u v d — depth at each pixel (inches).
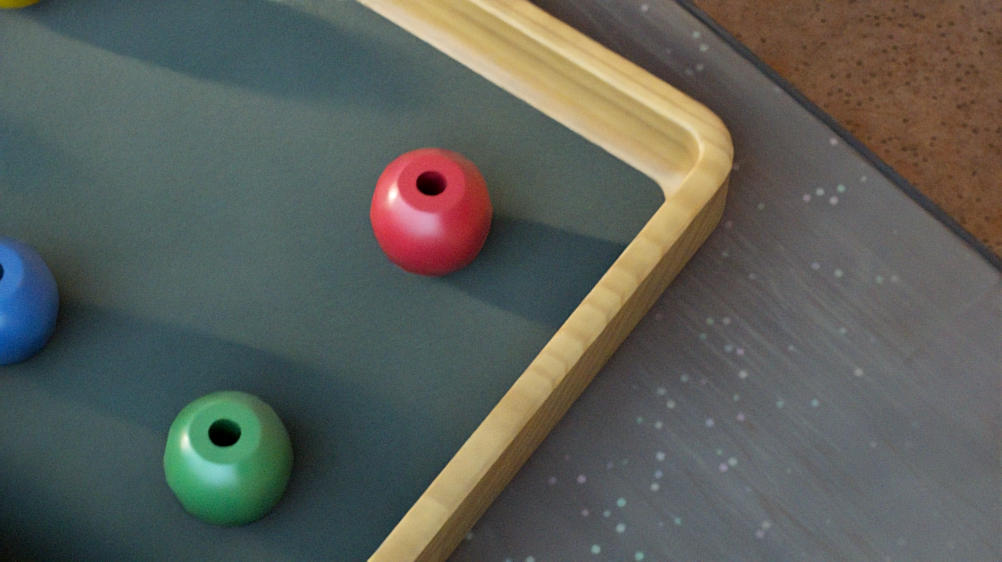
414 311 18.22
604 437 18.00
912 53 58.99
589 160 18.91
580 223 18.63
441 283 18.35
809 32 59.24
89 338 18.06
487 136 19.01
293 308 18.22
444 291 18.31
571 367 17.33
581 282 18.37
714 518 17.69
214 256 18.43
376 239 18.53
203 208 18.64
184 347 18.04
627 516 17.69
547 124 19.07
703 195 18.02
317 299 18.26
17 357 17.71
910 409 18.16
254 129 19.00
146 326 18.12
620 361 18.32
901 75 58.66
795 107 19.48
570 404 17.82
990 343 18.45
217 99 19.13
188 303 18.22
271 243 18.49
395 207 17.85
